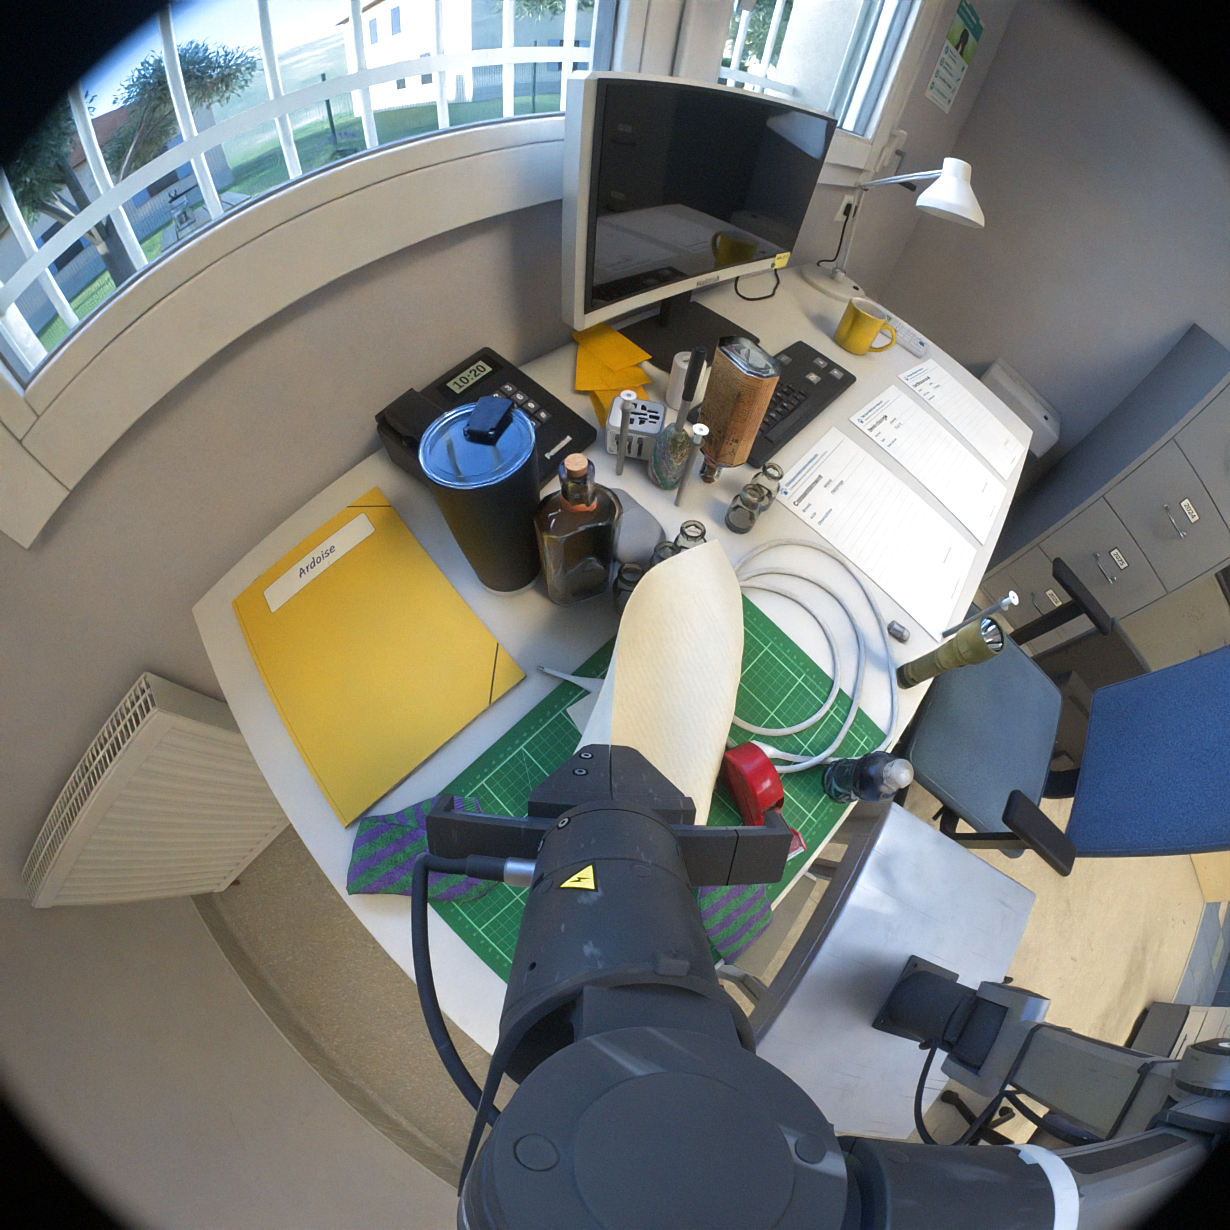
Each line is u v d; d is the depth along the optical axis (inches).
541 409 20.17
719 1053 2.35
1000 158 23.94
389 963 33.97
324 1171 13.63
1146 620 38.84
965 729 29.10
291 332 12.49
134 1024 11.37
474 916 13.64
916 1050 11.70
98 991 10.31
